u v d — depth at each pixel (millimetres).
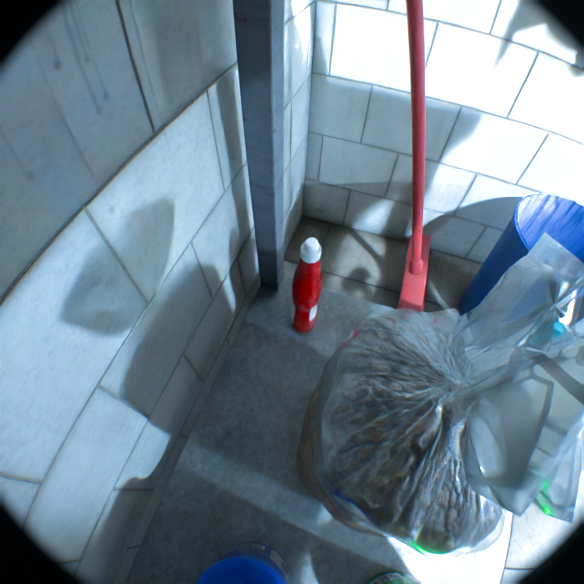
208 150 385
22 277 197
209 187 415
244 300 712
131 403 373
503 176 742
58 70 174
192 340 501
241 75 330
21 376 212
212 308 544
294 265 957
